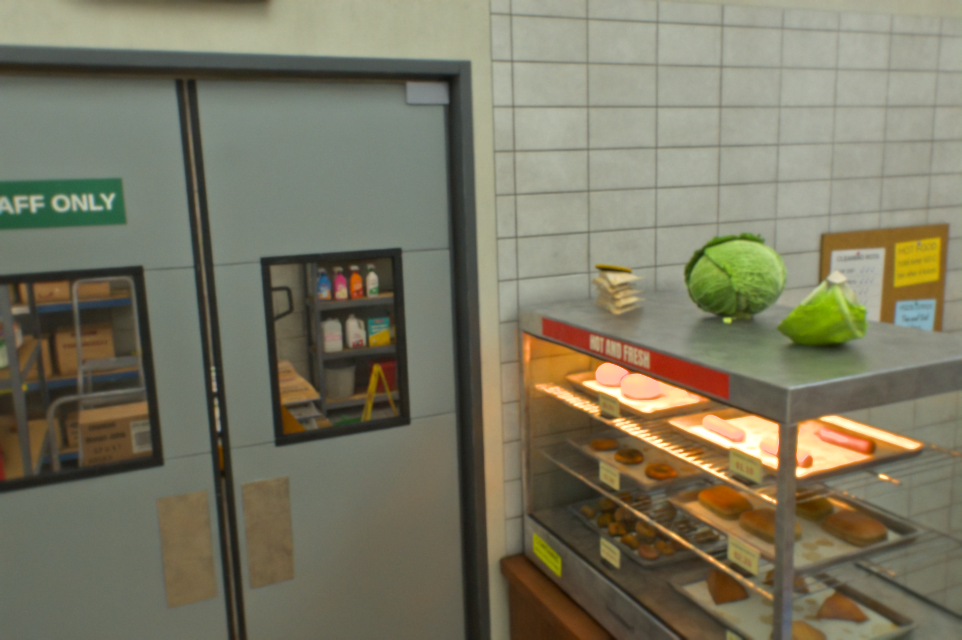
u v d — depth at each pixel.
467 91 1.764
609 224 1.967
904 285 2.414
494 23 1.767
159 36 1.502
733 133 2.082
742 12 2.038
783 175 2.172
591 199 1.935
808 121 2.180
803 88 2.156
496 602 1.995
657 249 2.037
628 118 1.945
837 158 2.243
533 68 1.822
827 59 2.175
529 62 1.815
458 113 1.780
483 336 1.872
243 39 1.562
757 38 2.069
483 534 1.947
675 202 2.039
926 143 2.379
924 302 2.460
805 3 2.120
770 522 1.385
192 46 1.527
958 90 2.400
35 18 1.418
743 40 2.052
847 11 2.183
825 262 2.268
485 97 1.787
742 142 2.099
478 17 1.753
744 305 1.582
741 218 2.134
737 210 2.125
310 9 1.606
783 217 2.194
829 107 2.204
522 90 1.818
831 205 2.260
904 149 2.345
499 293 1.869
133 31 1.483
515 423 1.939
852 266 2.313
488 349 1.882
